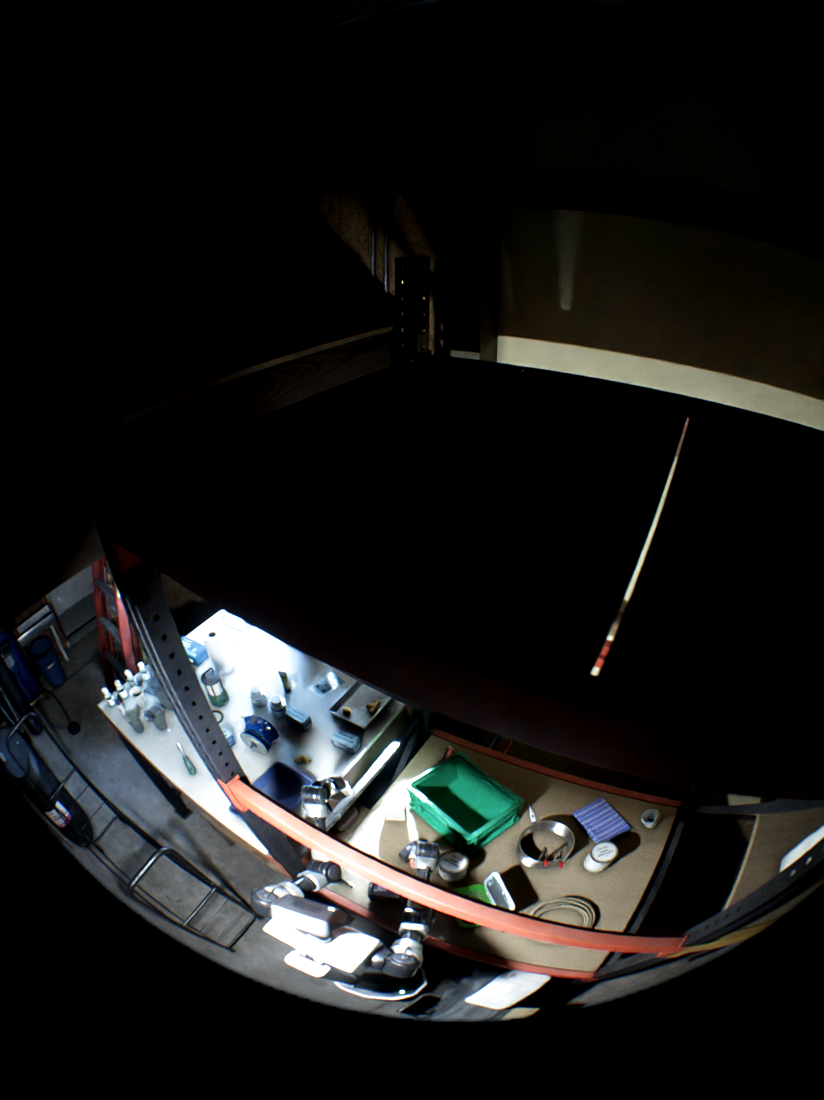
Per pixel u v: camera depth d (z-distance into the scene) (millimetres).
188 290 2458
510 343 1832
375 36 1212
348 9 1006
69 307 3071
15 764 1420
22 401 1253
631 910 1375
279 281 2155
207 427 1228
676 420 1109
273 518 693
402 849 1743
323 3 876
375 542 648
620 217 1462
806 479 851
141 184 2288
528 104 1384
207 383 1180
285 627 573
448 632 502
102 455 715
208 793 1688
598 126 1330
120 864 1795
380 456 885
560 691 432
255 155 1916
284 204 1971
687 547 644
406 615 523
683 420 1117
